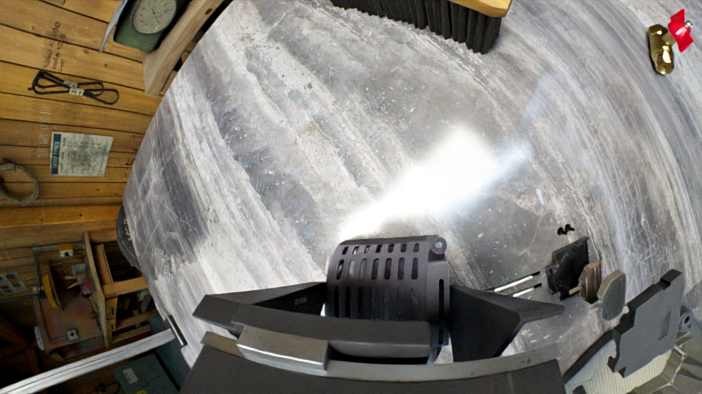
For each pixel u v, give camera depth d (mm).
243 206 239
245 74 238
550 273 131
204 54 273
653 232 88
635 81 88
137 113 940
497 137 153
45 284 558
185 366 1974
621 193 109
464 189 163
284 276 222
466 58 157
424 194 174
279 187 221
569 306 128
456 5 116
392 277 137
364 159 190
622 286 65
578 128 125
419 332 51
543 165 140
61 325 845
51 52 277
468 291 109
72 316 1026
